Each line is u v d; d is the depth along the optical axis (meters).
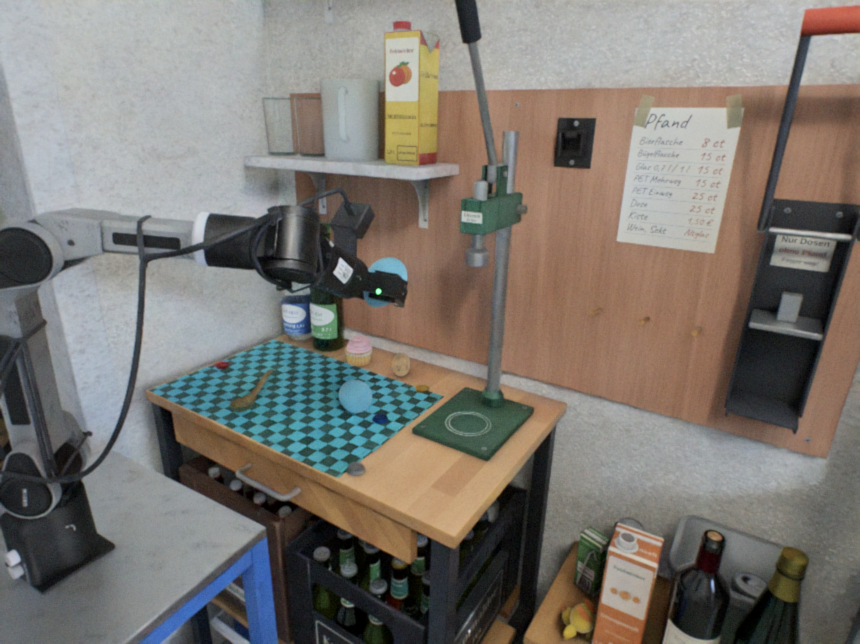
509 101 0.944
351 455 0.877
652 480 1.010
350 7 1.080
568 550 1.162
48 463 0.595
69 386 1.037
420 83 0.903
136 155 1.031
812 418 0.824
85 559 0.680
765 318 0.776
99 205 0.993
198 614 1.267
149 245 0.553
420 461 0.866
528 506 1.188
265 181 1.300
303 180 1.266
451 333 1.155
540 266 0.999
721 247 0.826
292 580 0.986
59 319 0.975
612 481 1.057
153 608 0.618
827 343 0.786
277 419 0.978
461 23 0.686
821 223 0.747
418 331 1.203
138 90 1.009
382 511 0.776
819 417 0.818
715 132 0.788
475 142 1.000
